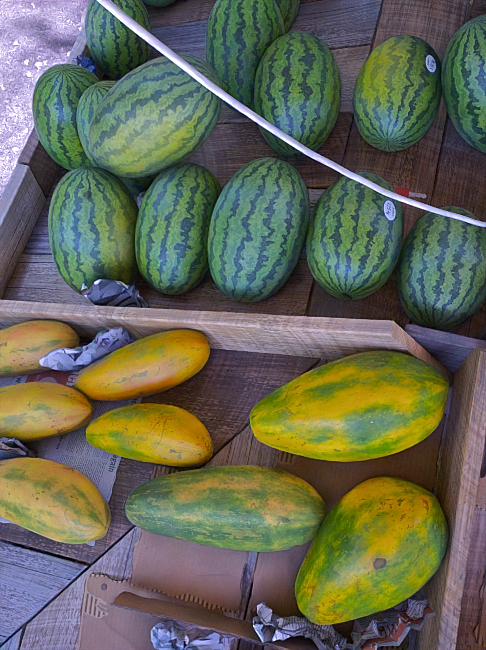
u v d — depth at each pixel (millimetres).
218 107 938
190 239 974
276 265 920
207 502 799
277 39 1059
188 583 877
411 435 783
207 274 1078
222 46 1103
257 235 897
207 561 880
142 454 879
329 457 807
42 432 962
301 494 805
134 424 883
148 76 909
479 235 883
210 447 863
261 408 838
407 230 1024
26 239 1292
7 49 2437
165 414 877
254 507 786
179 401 972
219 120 1243
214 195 990
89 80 1159
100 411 1017
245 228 898
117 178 1033
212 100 919
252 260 908
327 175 1080
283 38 1047
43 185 1318
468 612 848
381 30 1195
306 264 1013
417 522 742
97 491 885
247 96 1139
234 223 903
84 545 921
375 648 758
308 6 1298
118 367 934
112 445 906
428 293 863
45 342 1020
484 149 1029
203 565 880
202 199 974
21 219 1256
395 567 737
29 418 959
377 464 881
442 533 756
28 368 1040
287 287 1006
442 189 1053
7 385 1115
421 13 1208
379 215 881
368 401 769
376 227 874
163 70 903
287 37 1044
